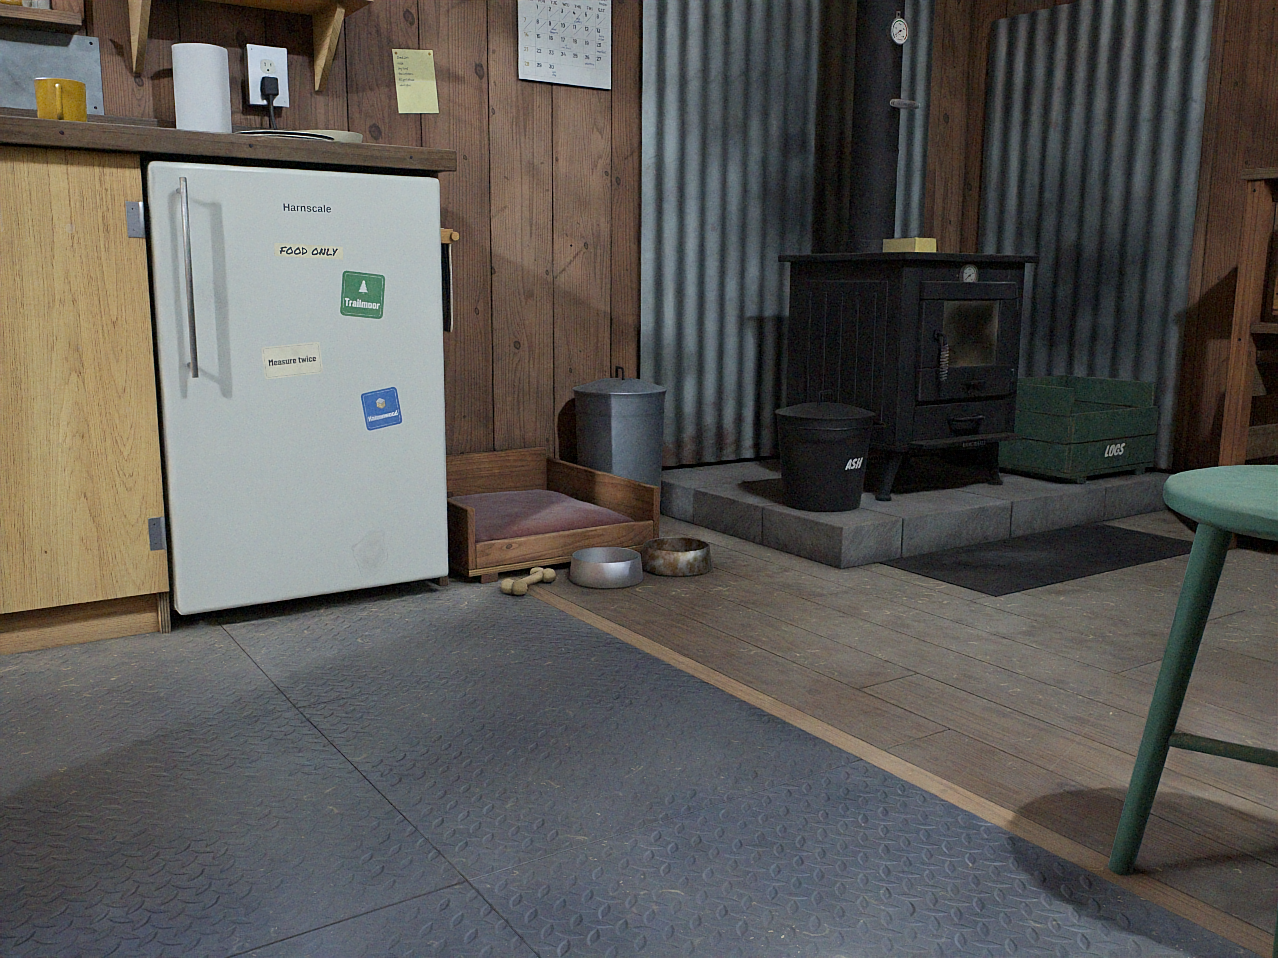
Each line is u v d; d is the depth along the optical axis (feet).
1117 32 10.800
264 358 6.710
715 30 10.334
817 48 11.014
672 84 10.155
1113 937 3.677
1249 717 5.563
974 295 9.333
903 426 9.190
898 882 4.006
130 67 7.834
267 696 5.759
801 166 11.104
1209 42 10.099
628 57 10.015
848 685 5.979
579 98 9.806
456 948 3.593
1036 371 11.906
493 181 9.474
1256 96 9.880
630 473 9.628
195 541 6.648
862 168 9.955
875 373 9.273
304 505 6.981
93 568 6.429
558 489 9.913
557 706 5.649
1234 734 5.350
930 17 11.765
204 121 7.670
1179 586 7.983
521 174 9.607
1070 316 11.544
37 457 6.185
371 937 3.650
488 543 7.909
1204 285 10.424
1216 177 10.239
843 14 11.109
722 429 11.107
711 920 3.760
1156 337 10.777
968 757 5.070
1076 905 3.865
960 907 3.848
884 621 7.109
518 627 6.937
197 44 7.577
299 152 6.598
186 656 6.363
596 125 9.938
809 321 9.866
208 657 6.349
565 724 5.419
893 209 10.048
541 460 10.013
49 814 4.474
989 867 4.114
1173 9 10.300
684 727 5.392
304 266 6.761
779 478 10.435
